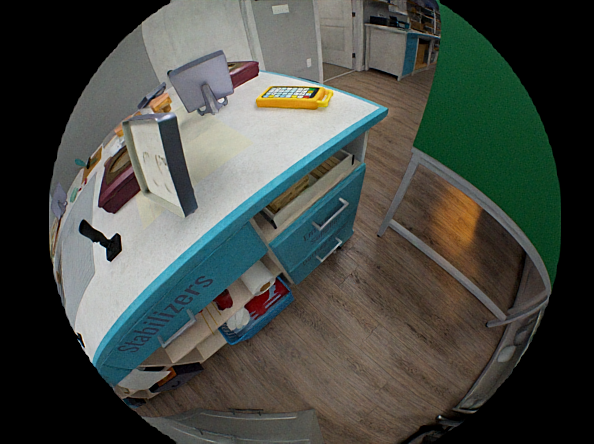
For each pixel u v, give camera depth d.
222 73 0.454
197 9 0.813
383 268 1.131
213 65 0.410
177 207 0.315
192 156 0.441
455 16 0.137
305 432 0.498
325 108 0.486
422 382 0.749
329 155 0.419
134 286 0.279
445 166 0.557
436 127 0.487
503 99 0.245
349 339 0.950
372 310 1.016
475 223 1.193
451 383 0.689
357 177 0.657
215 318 0.673
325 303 1.067
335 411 0.740
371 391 0.780
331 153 0.420
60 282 0.271
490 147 0.376
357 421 0.686
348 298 1.067
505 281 0.926
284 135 0.436
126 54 0.638
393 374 0.813
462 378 0.681
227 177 0.385
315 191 0.582
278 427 0.573
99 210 0.407
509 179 0.370
